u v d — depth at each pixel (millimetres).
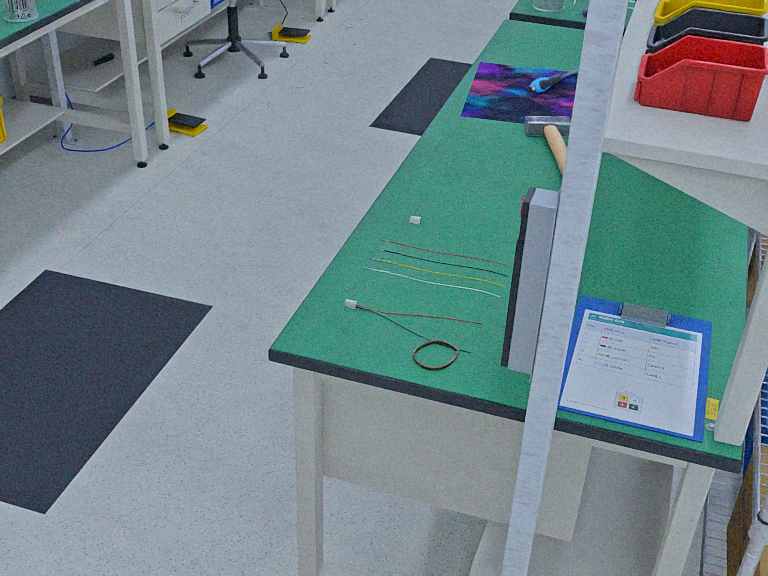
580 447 1540
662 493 2070
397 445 1671
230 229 3312
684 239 1882
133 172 3642
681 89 1261
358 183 3622
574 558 1914
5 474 2302
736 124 1252
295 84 4413
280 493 2295
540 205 1188
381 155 3826
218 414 2521
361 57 4727
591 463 2141
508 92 2476
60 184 3546
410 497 1730
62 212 3375
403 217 1919
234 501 2268
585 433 1430
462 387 1485
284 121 4069
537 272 1240
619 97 1314
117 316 2853
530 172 2101
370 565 2123
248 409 2542
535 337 1296
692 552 2179
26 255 3135
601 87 1086
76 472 2328
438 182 2049
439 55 4783
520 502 1472
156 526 2196
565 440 1542
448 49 4859
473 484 1661
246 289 3010
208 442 2432
